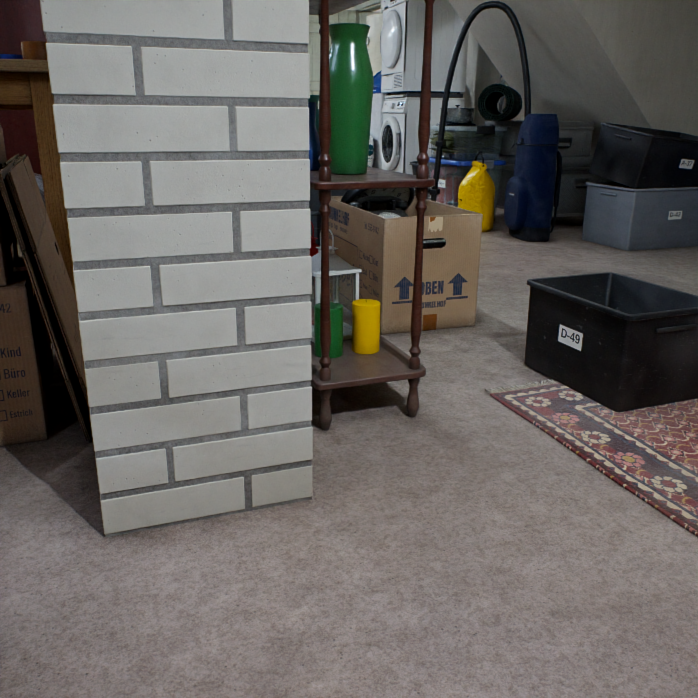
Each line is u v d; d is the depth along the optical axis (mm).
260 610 983
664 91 3960
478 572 1070
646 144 3488
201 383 1124
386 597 1012
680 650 916
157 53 958
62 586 1029
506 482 1334
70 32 915
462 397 1736
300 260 1120
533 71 4495
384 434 1530
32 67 1905
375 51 7421
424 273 2207
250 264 1093
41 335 1658
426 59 1372
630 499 1278
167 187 1015
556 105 4631
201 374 1119
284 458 1220
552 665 889
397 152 6390
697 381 1703
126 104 965
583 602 1006
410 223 2139
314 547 1128
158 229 1030
